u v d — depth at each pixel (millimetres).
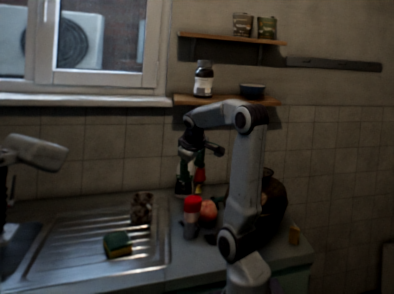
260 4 1662
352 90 1922
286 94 1758
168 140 1531
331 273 1955
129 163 1473
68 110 1365
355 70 1920
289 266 1128
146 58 1494
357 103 1943
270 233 1254
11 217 1201
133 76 1479
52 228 1167
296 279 1164
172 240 1157
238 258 772
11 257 1165
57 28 1376
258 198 783
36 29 1342
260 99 1572
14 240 1167
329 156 1886
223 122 839
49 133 1345
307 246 1194
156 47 1507
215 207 1277
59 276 941
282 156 1769
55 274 956
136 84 1486
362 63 1921
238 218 770
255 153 760
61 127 1360
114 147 1444
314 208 1874
